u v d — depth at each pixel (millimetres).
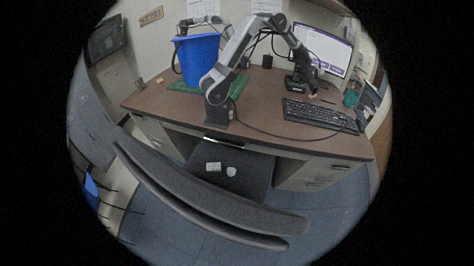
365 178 652
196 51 455
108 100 1085
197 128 412
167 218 657
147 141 1223
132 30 825
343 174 396
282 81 652
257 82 630
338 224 441
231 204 106
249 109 459
